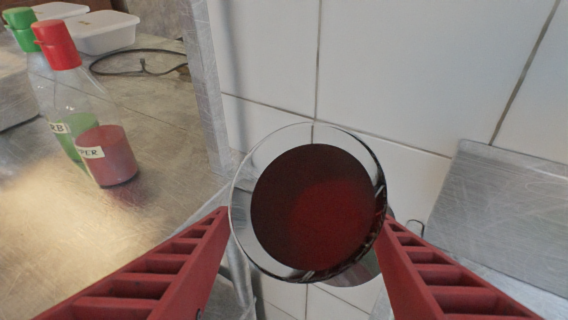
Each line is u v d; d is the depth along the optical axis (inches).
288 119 17.83
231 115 20.19
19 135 23.46
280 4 14.27
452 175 13.44
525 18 10.14
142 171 19.95
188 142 22.33
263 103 18.16
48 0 95.07
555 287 13.80
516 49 10.70
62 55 14.65
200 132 23.30
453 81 12.27
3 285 14.02
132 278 3.19
